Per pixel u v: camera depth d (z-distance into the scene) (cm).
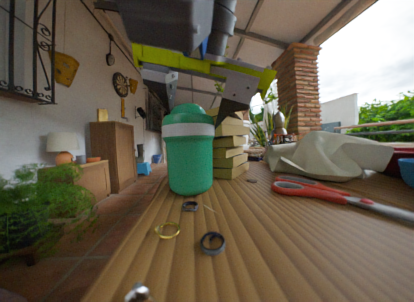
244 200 16.1
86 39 135.0
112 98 189.0
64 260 54.2
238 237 9.6
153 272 6.9
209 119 17.7
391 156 16.5
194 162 16.7
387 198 13.0
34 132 87.0
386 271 5.8
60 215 88.6
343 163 19.6
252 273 6.6
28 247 51.4
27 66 81.8
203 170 17.5
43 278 45.2
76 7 119.2
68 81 109.2
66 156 96.8
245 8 135.3
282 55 170.6
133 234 10.1
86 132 138.5
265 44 182.9
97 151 136.2
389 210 10.0
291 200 15.1
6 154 70.8
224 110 16.5
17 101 76.7
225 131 24.4
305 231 9.6
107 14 161.8
